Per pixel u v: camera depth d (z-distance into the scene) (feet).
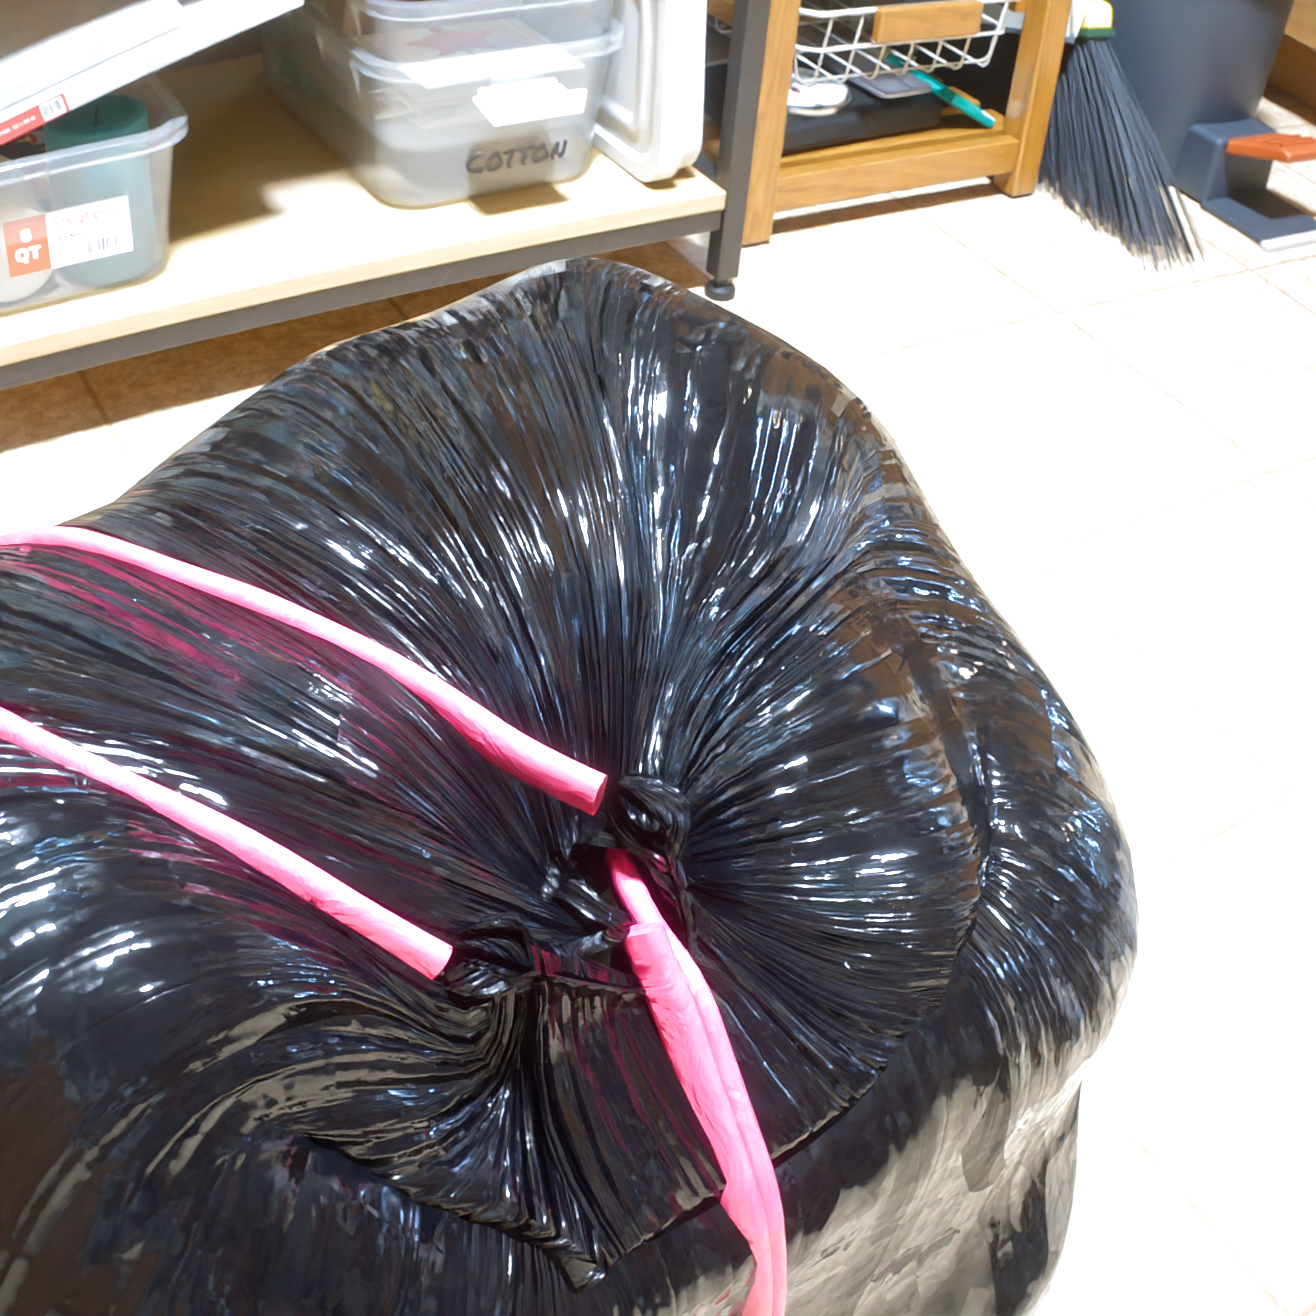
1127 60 5.027
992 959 1.632
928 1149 1.601
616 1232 1.412
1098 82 4.863
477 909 1.353
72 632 1.390
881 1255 1.716
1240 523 3.796
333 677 1.417
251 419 1.690
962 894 1.612
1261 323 4.588
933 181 4.835
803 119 4.623
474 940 1.332
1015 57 5.141
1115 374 4.271
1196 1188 2.415
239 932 1.229
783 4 4.168
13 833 1.233
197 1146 1.188
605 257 4.517
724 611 1.677
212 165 4.104
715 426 1.724
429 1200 1.326
